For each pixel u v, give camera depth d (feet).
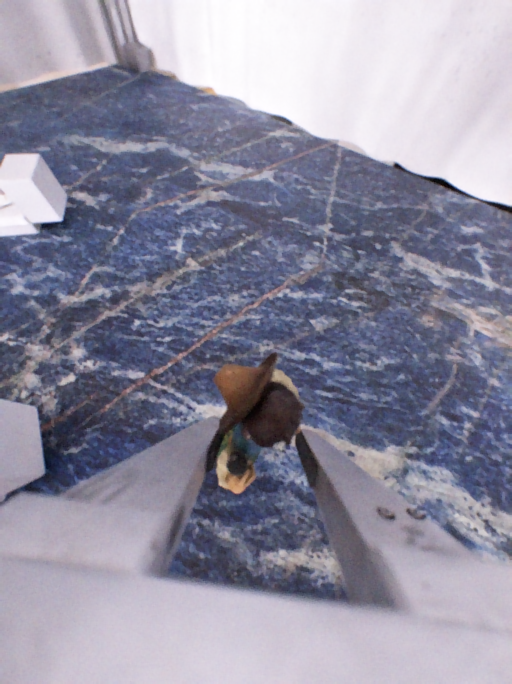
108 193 1.038
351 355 0.762
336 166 1.333
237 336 0.757
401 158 1.396
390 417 0.677
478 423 0.692
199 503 0.541
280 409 0.215
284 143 1.407
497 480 0.622
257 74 1.456
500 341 0.844
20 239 0.868
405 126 1.278
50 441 0.573
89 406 0.618
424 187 1.310
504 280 1.002
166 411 0.629
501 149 1.145
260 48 1.361
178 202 1.053
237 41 1.434
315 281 0.901
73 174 1.080
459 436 0.668
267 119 1.544
